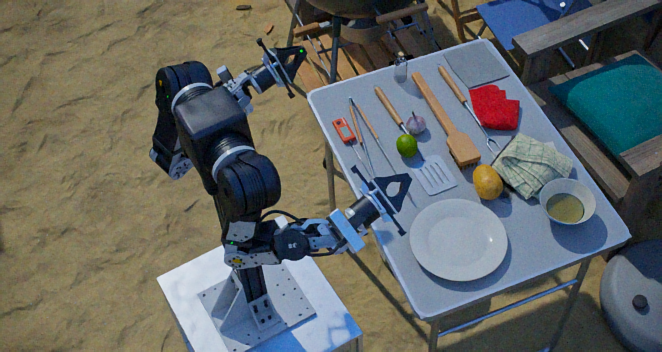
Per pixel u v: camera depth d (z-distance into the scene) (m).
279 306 2.165
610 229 2.037
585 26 2.689
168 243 2.885
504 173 2.118
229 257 1.682
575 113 2.660
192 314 2.170
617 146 2.546
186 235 2.902
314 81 3.070
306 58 3.146
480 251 2.001
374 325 2.659
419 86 2.327
